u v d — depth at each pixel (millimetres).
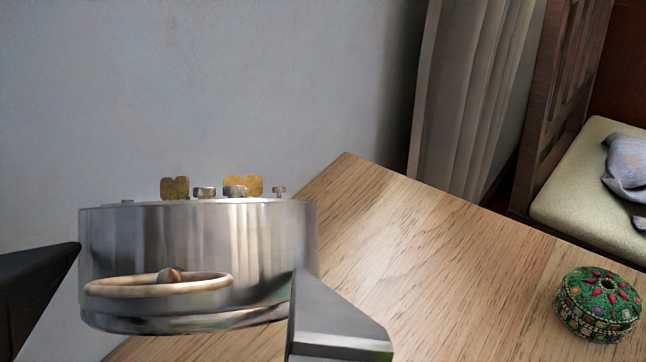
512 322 360
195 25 295
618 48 1113
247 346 344
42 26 221
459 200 470
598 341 346
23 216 248
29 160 240
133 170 297
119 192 294
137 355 339
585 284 350
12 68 217
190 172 341
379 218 450
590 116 1230
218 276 146
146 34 268
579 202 902
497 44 544
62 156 254
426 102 563
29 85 226
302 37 391
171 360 336
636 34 1078
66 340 304
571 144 1083
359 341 118
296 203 181
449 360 336
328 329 122
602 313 335
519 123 1559
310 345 115
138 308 157
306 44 400
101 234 165
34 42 220
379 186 487
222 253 160
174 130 313
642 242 821
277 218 173
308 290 151
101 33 246
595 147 1045
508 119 1357
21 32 214
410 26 560
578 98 1036
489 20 497
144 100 284
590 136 1079
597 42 1045
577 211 883
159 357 337
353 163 518
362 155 586
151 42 273
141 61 272
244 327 165
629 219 866
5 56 213
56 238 270
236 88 348
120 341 347
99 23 243
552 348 343
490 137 685
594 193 923
